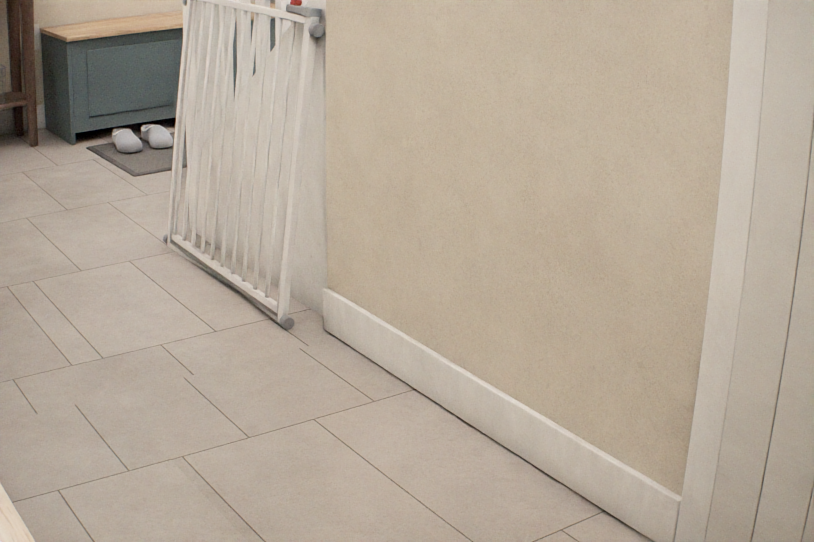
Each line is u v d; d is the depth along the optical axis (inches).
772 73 58.07
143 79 178.92
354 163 97.75
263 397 93.95
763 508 64.62
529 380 83.15
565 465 80.59
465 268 87.13
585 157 73.38
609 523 76.57
